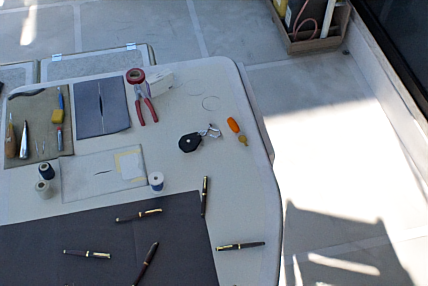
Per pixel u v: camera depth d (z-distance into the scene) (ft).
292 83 8.112
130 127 4.472
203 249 3.744
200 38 8.884
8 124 4.485
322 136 7.388
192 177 4.170
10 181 4.172
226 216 3.926
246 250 3.736
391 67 7.247
